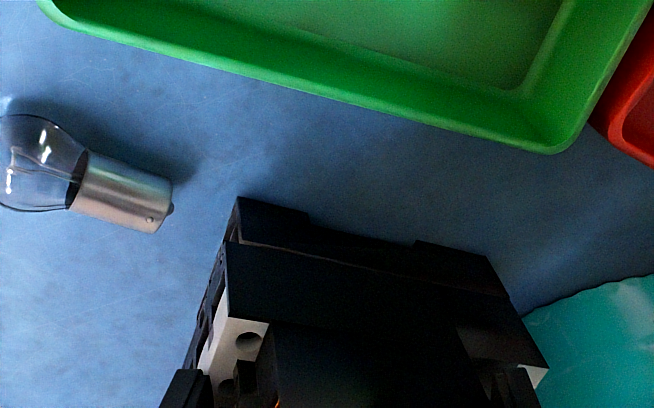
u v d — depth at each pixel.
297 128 0.179
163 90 0.166
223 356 0.152
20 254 0.185
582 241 0.222
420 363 0.156
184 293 0.203
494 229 0.212
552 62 0.173
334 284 0.169
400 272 0.187
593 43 0.159
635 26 0.148
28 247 0.184
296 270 0.168
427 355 0.159
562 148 0.163
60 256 0.187
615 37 0.152
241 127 0.176
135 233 0.188
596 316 0.221
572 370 0.209
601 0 0.159
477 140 0.192
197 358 0.170
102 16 0.130
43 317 0.198
